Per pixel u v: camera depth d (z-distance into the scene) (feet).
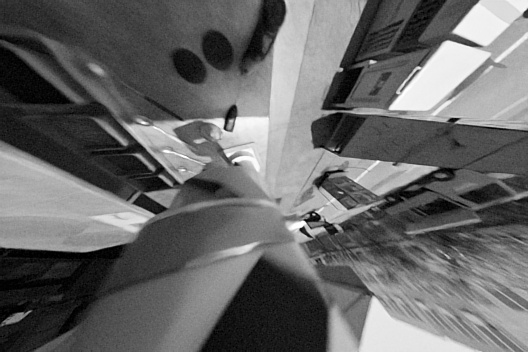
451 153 2.250
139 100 1.025
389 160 3.178
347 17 2.550
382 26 2.556
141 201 5.543
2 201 0.520
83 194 0.600
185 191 0.230
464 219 13.355
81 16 0.678
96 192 0.616
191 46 0.866
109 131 0.948
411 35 2.225
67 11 0.658
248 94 1.201
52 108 0.924
